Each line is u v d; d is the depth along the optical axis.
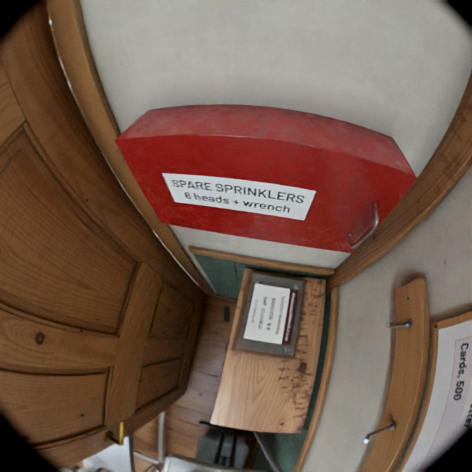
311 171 0.190
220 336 1.264
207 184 0.242
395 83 0.129
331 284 0.598
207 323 1.319
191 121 0.200
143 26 0.120
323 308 0.585
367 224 0.239
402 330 0.199
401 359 0.171
